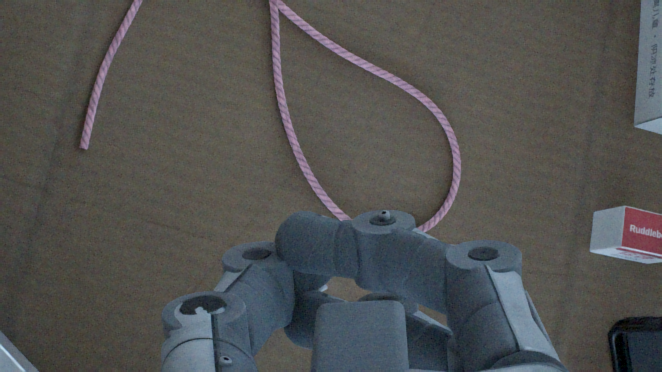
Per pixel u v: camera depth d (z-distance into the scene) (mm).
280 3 491
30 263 443
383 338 152
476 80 525
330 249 256
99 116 461
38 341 440
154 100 470
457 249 234
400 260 242
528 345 191
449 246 237
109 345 449
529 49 539
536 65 538
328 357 148
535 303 519
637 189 548
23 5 456
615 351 522
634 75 558
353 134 499
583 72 547
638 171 550
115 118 464
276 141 485
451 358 236
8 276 439
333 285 485
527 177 528
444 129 514
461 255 231
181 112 473
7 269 439
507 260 227
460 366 233
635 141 552
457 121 519
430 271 235
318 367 145
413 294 241
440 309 236
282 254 263
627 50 559
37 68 455
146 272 459
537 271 522
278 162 484
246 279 253
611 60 554
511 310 208
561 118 539
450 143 514
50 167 452
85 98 460
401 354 147
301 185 487
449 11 526
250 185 479
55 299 444
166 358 223
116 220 458
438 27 522
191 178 471
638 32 563
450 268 228
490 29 533
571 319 525
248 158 480
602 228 525
